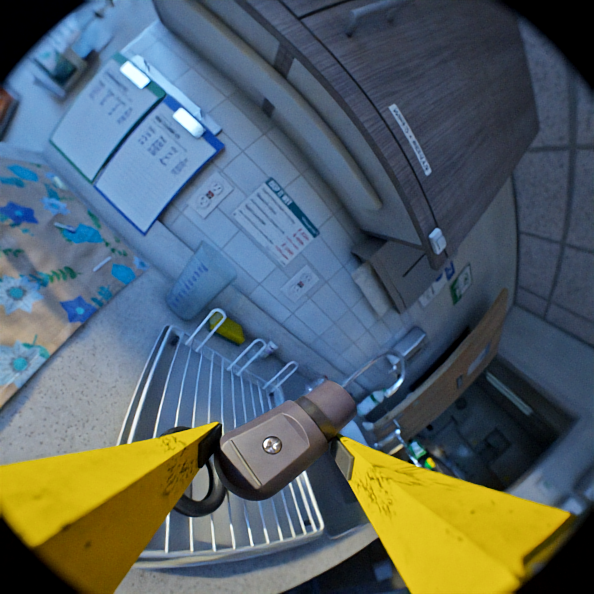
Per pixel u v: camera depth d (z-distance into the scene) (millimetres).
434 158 228
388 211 385
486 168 256
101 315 230
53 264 179
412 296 636
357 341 806
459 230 300
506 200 730
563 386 640
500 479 1693
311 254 598
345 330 761
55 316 152
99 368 178
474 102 187
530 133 236
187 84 297
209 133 367
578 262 513
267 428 79
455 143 222
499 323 910
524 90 176
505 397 2353
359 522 267
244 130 401
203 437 69
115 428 146
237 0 84
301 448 73
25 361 93
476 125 210
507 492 569
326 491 309
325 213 554
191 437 62
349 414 90
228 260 543
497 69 151
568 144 286
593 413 401
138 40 185
